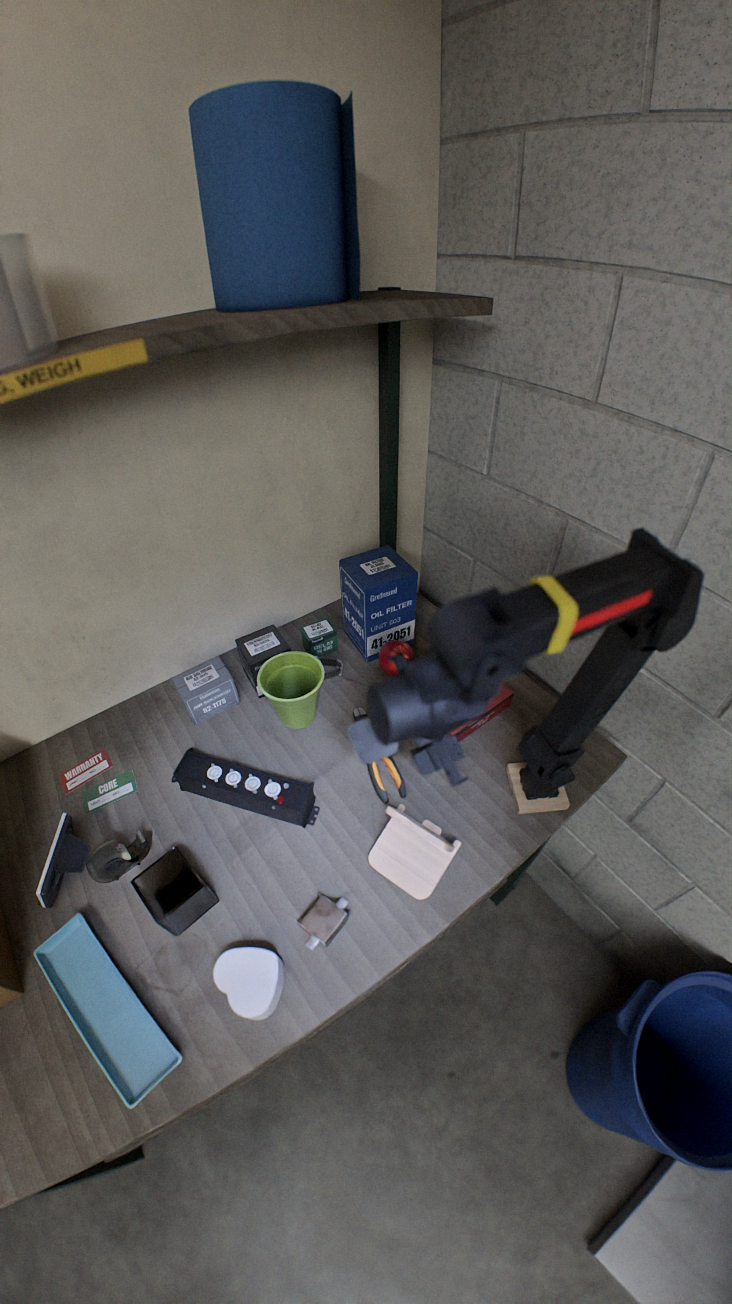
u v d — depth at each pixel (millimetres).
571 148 468
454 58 495
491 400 813
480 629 378
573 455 727
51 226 424
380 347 776
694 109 333
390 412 848
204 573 862
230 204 407
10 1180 337
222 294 489
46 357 374
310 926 569
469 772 766
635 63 343
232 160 373
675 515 624
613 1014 959
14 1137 375
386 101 523
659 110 361
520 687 899
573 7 340
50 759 796
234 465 774
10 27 256
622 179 446
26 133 343
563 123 456
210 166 385
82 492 645
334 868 656
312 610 1095
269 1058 475
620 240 495
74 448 602
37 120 340
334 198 432
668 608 437
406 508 1087
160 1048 472
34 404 536
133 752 809
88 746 819
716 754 715
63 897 613
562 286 596
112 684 870
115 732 843
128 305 535
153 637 871
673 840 869
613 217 484
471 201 631
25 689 756
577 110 430
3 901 600
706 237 411
